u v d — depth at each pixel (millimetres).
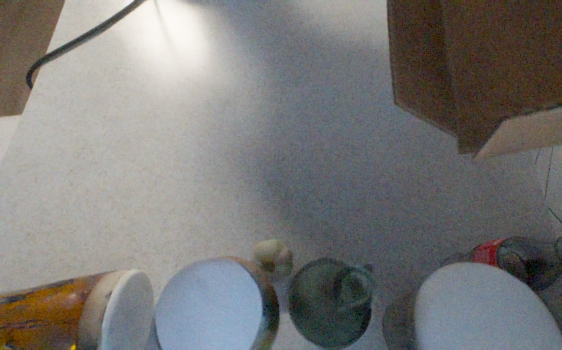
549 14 258
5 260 415
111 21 557
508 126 186
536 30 259
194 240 432
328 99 524
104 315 313
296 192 462
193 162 473
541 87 243
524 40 261
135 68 529
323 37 571
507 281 279
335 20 586
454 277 279
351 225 448
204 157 477
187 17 573
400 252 437
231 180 465
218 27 569
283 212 451
